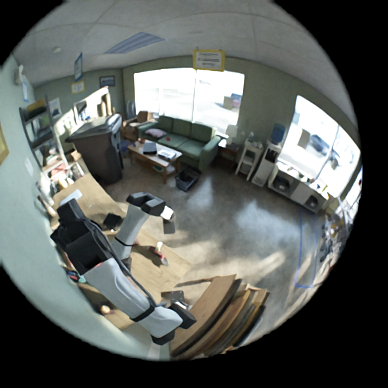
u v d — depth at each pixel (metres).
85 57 1.231
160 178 2.365
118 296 0.098
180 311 0.112
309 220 1.162
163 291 0.378
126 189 2.106
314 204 1.200
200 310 0.375
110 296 0.094
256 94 1.654
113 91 3.535
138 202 0.386
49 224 0.546
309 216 1.236
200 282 0.927
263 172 1.969
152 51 1.743
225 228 1.511
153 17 0.525
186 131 2.798
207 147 2.158
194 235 1.463
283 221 1.389
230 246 1.274
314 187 1.187
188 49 1.567
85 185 0.937
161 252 0.551
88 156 1.715
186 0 0.251
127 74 3.321
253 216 1.610
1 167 0.165
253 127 2.032
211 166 2.703
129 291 0.111
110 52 1.410
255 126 1.992
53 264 0.266
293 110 1.257
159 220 1.654
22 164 0.468
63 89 2.090
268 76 1.282
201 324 0.214
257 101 1.714
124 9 0.319
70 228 0.163
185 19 0.557
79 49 0.822
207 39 0.990
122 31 0.733
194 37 0.996
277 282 0.587
